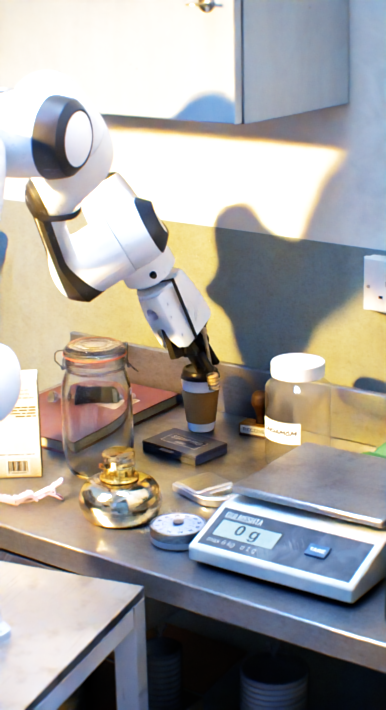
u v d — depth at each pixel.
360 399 2.304
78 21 2.090
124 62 2.058
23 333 2.776
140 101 2.059
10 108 1.711
